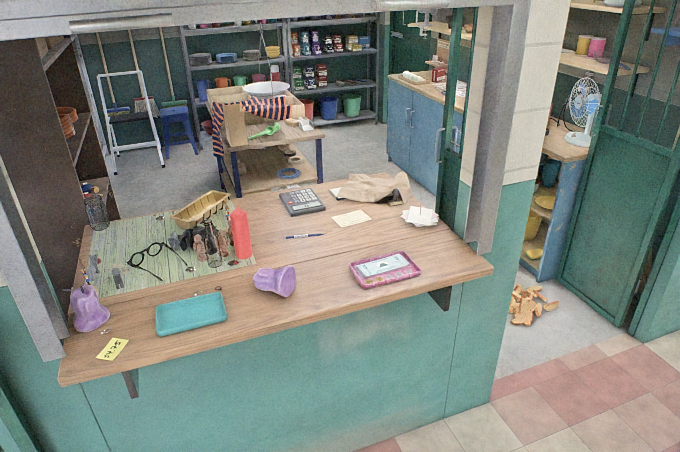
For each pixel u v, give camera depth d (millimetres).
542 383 2276
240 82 5037
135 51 4734
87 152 2443
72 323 1309
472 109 1473
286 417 1734
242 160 3596
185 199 4106
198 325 1279
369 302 1383
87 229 1770
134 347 1224
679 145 2057
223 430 1650
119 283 1421
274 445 1786
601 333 2561
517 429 2058
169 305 1353
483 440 2016
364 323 1646
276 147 3822
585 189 2628
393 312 1672
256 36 5081
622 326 2604
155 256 1598
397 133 4386
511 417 2113
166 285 1456
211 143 5326
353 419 1883
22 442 1323
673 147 2355
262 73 5289
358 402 1842
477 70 1411
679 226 2170
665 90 2401
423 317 1742
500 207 1617
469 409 2158
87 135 2405
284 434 1776
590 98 2612
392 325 1702
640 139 2233
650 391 2209
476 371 2032
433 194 4072
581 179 2625
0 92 1548
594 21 2718
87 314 1266
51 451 1427
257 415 1674
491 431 2053
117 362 1179
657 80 2431
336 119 5600
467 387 2066
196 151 5016
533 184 1622
